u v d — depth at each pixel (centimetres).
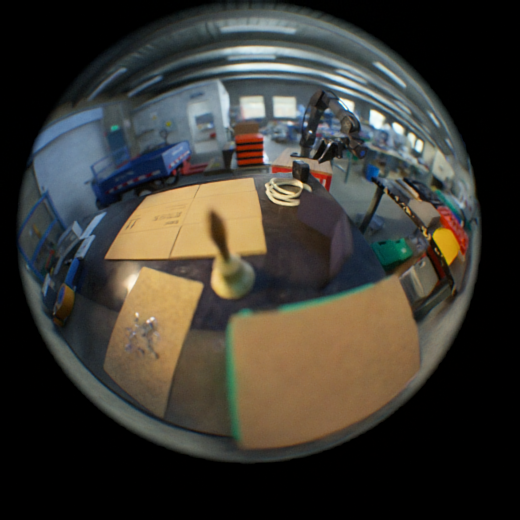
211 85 297.8
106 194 160.4
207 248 31.6
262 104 644.7
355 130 35.5
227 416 7.9
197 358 15.8
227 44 134.0
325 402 5.5
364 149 36.6
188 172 291.2
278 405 6.6
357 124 33.7
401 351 5.9
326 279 24.2
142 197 60.2
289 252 29.8
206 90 309.5
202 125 707.4
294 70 345.1
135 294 23.6
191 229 36.8
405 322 8.7
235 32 84.9
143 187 172.7
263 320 14.5
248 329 13.8
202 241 33.3
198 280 26.7
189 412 7.6
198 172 291.6
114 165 296.3
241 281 23.7
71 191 143.0
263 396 7.7
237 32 85.9
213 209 15.5
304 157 76.7
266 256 29.7
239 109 656.0
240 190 49.4
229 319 20.9
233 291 23.5
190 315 21.1
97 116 141.3
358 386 5.6
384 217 147.1
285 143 483.6
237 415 5.8
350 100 529.2
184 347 17.1
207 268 28.6
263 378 9.4
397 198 43.7
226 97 520.5
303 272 26.0
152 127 368.4
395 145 677.1
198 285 25.5
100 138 200.4
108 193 160.2
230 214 39.8
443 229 19.4
